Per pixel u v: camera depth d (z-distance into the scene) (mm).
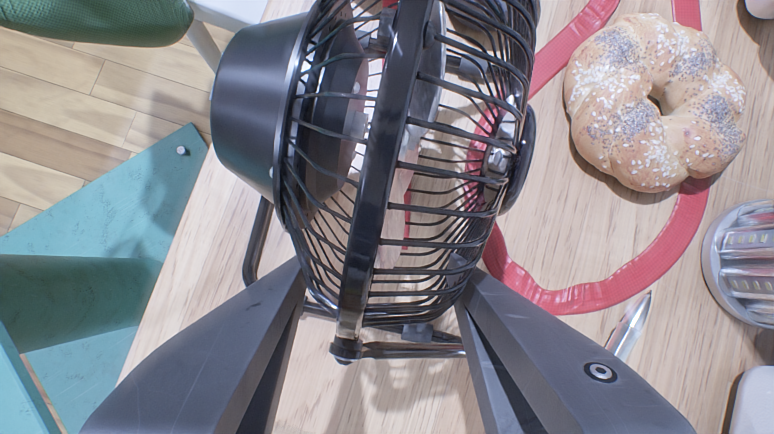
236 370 79
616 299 223
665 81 218
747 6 239
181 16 539
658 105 238
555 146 234
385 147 79
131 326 832
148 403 69
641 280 224
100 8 457
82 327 650
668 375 219
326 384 214
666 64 214
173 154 966
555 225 228
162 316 217
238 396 77
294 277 116
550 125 235
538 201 229
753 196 232
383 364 216
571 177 231
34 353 903
